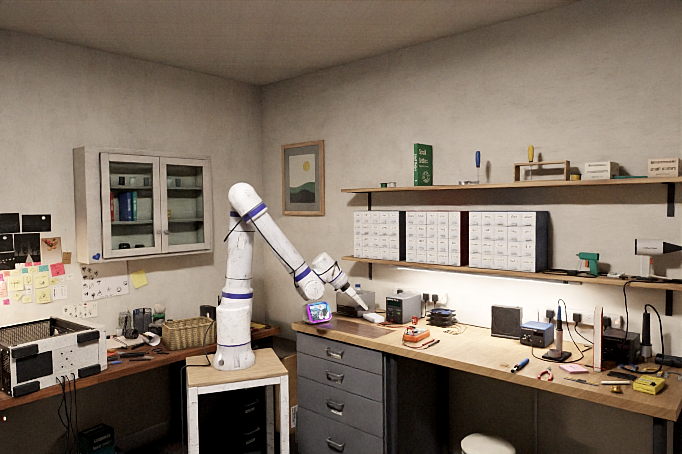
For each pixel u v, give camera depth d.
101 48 2.817
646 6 2.056
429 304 2.823
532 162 2.276
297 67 3.254
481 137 2.570
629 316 2.144
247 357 2.270
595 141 2.207
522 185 2.246
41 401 2.658
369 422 2.399
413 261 2.671
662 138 2.037
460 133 2.650
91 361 2.250
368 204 3.089
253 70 3.315
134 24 2.450
